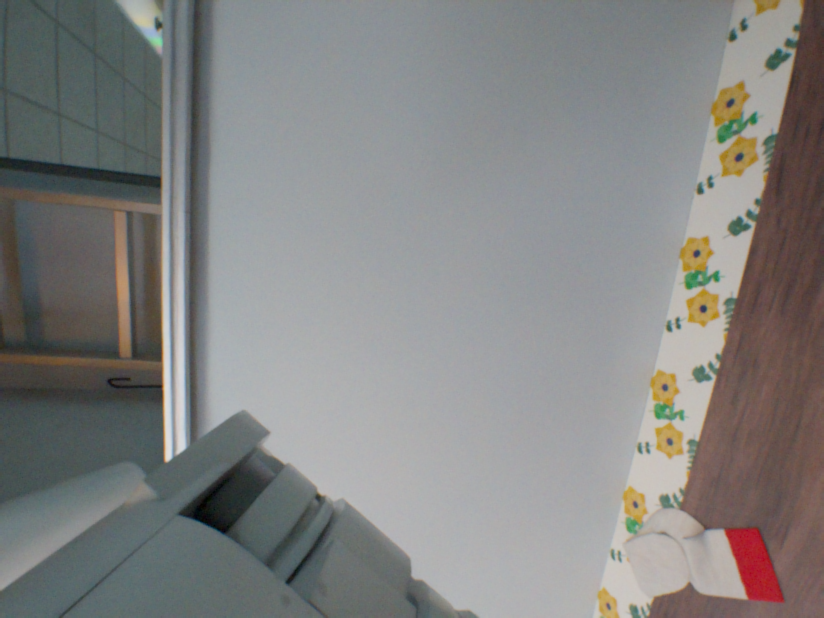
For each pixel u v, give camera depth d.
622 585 0.625
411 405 0.495
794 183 0.428
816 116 0.409
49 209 0.929
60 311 0.986
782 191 0.439
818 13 0.404
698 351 0.528
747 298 0.471
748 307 0.469
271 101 0.382
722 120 0.508
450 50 0.416
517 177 0.468
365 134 0.412
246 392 0.436
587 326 0.542
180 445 0.409
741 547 0.459
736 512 0.470
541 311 0.517
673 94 0.501
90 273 0.984
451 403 0.510
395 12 0.394
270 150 0.391
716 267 0.510
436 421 0.509
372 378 0.473
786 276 0.433
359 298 0.448
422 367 0.488
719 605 0.481
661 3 0.470
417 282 0.462
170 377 0.393
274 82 0.379
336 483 0.490
